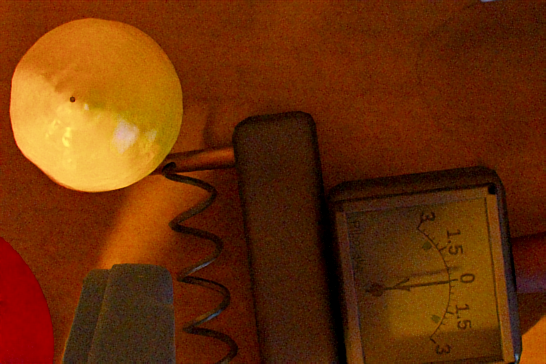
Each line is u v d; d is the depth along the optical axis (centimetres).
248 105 60.8
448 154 60.4
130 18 60.7
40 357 61.6
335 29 60.2
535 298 60.9
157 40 60.7
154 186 61.4
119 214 61.7
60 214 61.9
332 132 60.7
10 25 61.1
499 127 60.2
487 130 60.2
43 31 61.0
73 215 61.8
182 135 61.1
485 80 60.0
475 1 59.6
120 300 19.4
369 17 60.0
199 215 61.5
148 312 19.1
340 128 60.6
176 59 60.8
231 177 61.2
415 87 60.2
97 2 60.7
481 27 59.7
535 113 60.0
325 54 60.3
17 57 61.2
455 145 60.4
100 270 20.6
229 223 61.4
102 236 61.8
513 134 60.2
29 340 60.9
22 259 62.0
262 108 60.7
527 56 59.7
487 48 59.8
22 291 61.2
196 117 61.0
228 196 61.3
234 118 60.9
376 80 60.3
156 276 20.2
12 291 60.7
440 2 59.7
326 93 60.5
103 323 18.8
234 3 60.3
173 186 61.4
